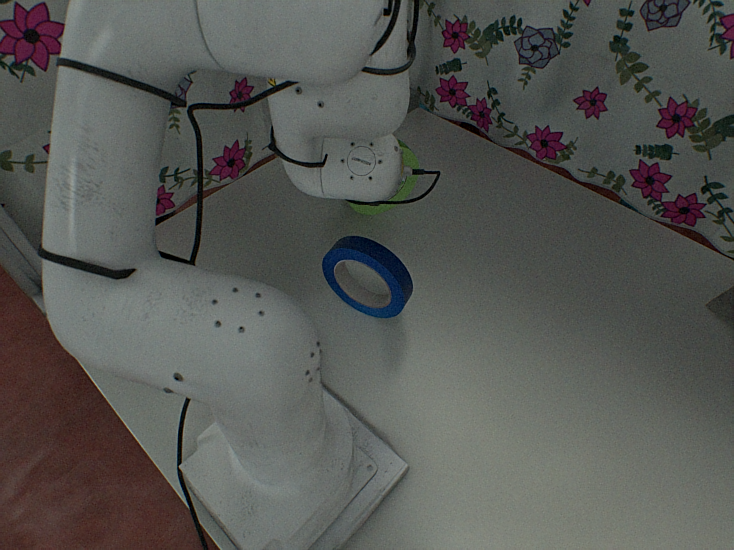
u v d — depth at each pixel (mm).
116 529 1252
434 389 551
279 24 228
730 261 692
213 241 703
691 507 467
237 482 392
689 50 601
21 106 510
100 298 261
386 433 516
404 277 545
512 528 454
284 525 371
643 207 751
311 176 467
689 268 681
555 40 714
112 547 1224
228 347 247
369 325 609
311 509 380
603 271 675
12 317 1700
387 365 571
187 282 268
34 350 1611
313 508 380
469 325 611
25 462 1362
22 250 548
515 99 803
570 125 775
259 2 224
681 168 676
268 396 259
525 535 450
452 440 511
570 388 554
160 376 260
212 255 685
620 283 661
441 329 606
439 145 873
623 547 443
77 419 1452
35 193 565
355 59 248
